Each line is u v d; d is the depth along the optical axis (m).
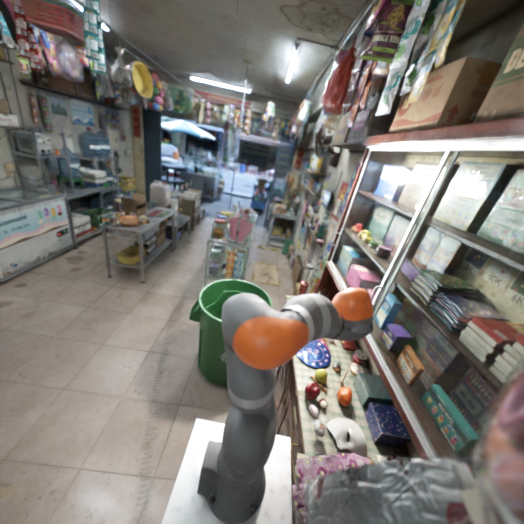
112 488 1.351
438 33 0.678
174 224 3.911
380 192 1.474
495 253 0.617
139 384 1.916
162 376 2.015
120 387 1.866
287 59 2.705
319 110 3.606
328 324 0.631
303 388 1.220
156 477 1.430
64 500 1.275
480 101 0.876
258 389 0.580
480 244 0.678
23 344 2.032
